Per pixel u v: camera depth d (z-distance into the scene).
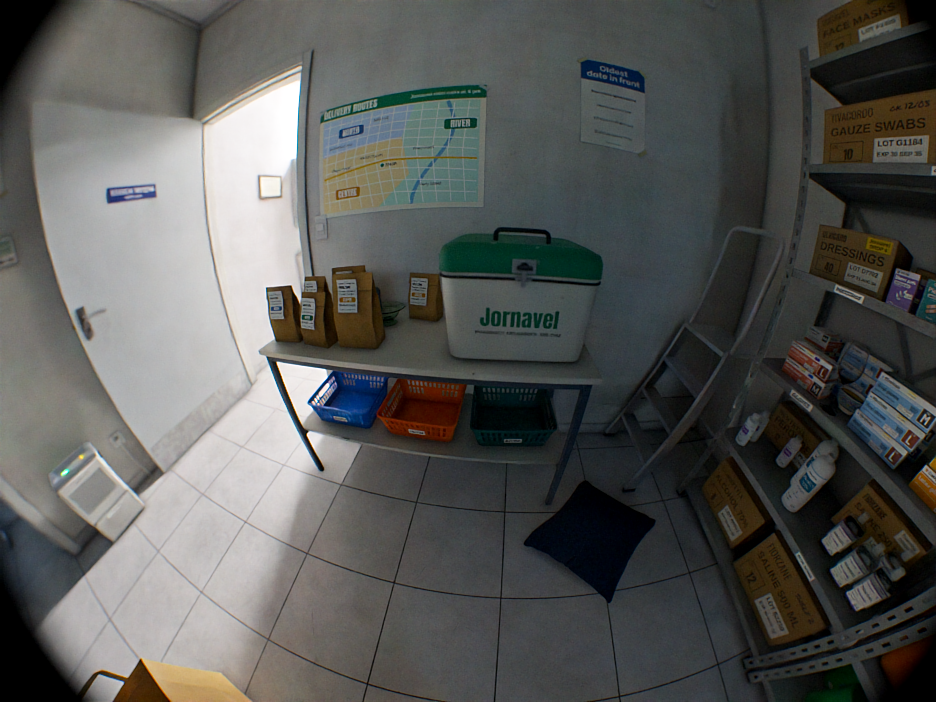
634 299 1.144
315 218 1.068
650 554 0.759
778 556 0.366
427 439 1.063
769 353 0.878
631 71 0.684
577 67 0.716
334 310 0.807
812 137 0.422
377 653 0.435
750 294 1.022
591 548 0.741
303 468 1.123
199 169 0.890
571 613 0.596
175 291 0.923
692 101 0.690
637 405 1.331
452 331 0.777
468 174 0.973
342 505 0.981
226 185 1.232
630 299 1.146
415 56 0.729
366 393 1.308
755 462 0.632
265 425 1.339
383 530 0.906
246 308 1.691
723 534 0.668
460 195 1.014
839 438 0.291
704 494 0.876
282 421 1.405
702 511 0.804
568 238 1.060
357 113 0.850
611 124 0.817
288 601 0.511
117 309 0.546
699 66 0.592
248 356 1.655
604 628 0.521
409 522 0.962
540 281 0.683
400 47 0.704
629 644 0.443
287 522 0.821
